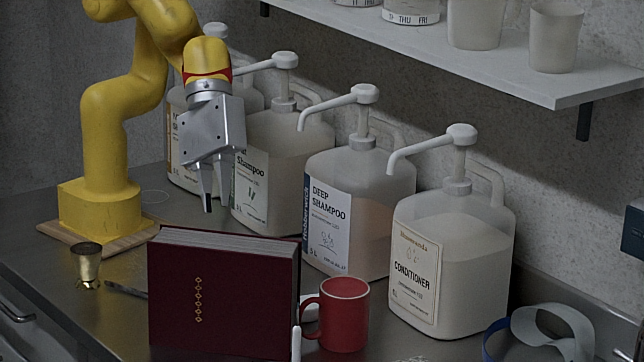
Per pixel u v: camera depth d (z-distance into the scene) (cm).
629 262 194.2
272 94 259.8
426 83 221.7
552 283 205.4
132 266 224.1
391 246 208.6
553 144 201.2
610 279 198.0
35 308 223.4
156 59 230.4
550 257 207.2
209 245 192.4
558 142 200.2
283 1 213.9
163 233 195.6
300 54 249.1
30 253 227.3
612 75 181.0
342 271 219.9
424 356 199.2
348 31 201.9
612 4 185.8
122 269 222.9
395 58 226.8
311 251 225.3
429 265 199.9
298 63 250.3
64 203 233.8
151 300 195.9
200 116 204.2
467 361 198.3
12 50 330.3
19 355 234.8
